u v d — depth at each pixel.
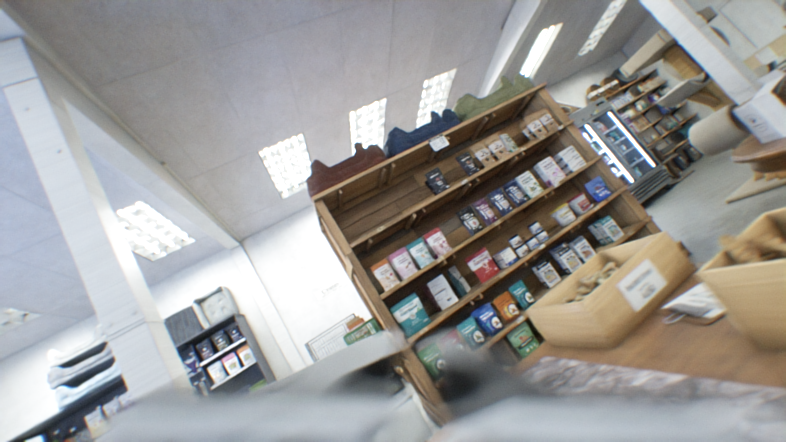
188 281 4.851
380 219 2.936
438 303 2.607
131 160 2.600
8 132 2.309
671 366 0.579
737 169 4.458
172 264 4.645
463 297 2.571
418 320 2.358
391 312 2.481
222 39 2.622
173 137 3.063
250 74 3.002
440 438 0.842
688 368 0.550
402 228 2.944
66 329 4.419
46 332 4.271
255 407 0.050
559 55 6.355
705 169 5.700
